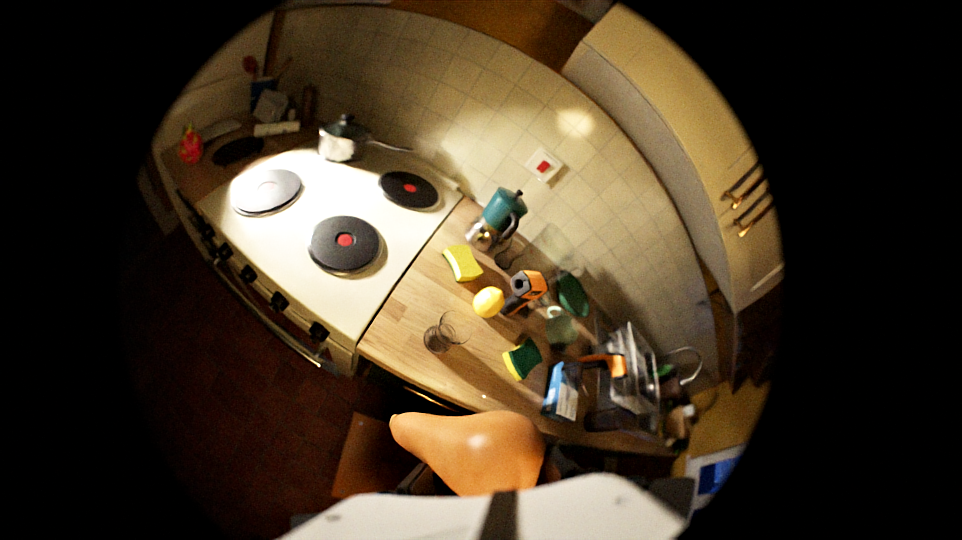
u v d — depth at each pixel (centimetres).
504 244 63.4
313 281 31.6
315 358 36.7
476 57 33.2
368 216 44.0
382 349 32.4
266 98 36.5
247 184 30.7
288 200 34.9
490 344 42.6
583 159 45.2
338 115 55.4
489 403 35.8
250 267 29.1
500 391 38.1
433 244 49.1
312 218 36.9
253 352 79.2
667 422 76.7
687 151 13.7
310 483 60.9
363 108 52.2
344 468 73.5
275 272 28.6
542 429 37.5
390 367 31.7
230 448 46.7
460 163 60.6
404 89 45.1
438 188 62.4
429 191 57.9
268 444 61.1
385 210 47.3
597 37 9.1
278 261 29.6
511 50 29.0
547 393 41.8
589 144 41.3
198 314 65.2
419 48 33.4
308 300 29.8
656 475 82.1
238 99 34.4
